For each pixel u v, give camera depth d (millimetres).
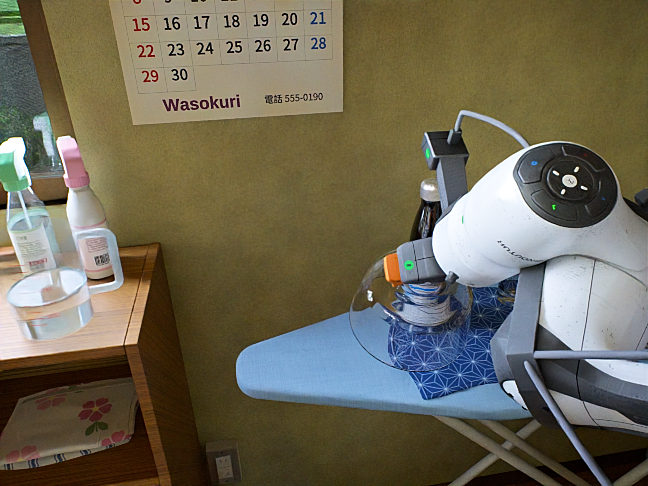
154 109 844
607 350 331
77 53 794
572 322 378
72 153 771
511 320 399
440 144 582
